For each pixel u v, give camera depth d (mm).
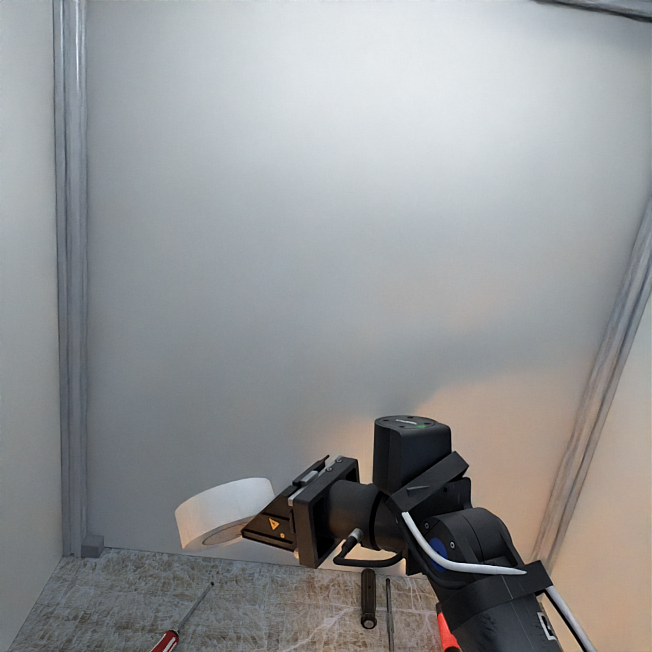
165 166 786
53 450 874
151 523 991
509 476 976
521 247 838
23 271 704
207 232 819
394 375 905
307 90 757
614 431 880
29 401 768
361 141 781
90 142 773
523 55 749
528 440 952
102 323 863
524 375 910
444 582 436
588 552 908
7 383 700
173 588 945
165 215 809
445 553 454
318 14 726
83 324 851
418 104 766
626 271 851
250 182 796
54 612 870
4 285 663
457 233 828
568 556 965
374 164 792
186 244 824
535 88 763
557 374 911
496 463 966
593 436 918
